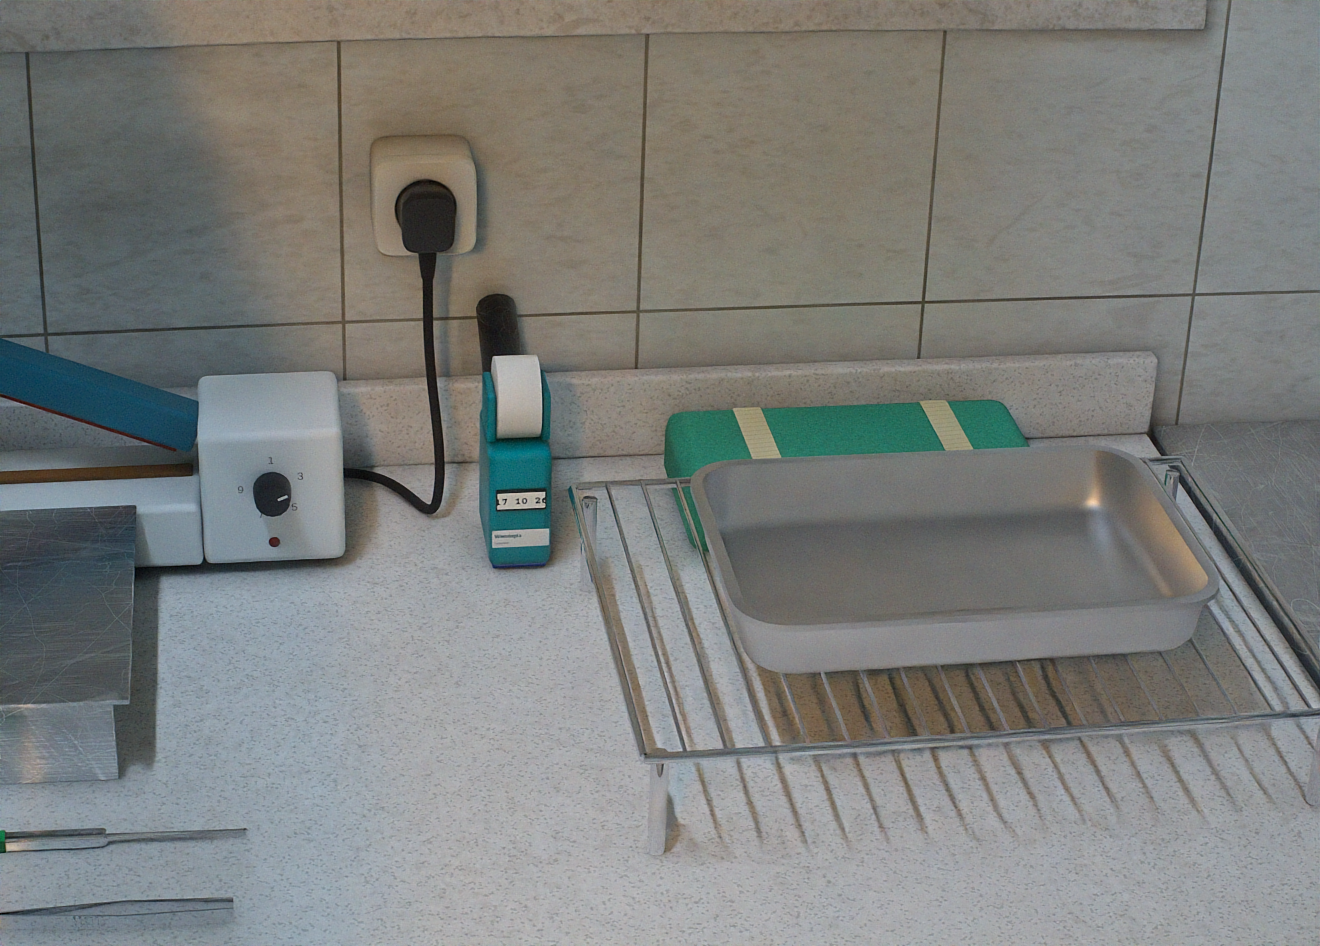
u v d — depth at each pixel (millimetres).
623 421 1797
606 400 1788
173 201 1692
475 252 1743
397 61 1672
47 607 1499
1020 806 1455
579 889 1374
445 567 1668
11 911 1321
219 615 1606
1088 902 1377
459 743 1492
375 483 1764
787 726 1520
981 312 1824
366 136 1693
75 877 1364
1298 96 1784
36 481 1637
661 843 1400
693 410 1802
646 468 1797
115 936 1321
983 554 1561
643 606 1498
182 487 1641
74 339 1726
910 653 1437
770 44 1707
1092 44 1742
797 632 1416
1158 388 1875
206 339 1741
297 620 1604
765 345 1810
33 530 1578
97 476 1643
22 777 1435
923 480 1591
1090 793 1468
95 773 1441
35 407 1615
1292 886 1393
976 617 1423
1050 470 1603
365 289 1743
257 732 1493
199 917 1332
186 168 1683
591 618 1619
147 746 1476
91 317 1720
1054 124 1766
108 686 1428
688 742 1501
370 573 1658
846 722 1525
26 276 1699
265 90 1667
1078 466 1605
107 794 1432
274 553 1644
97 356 1734
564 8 1662
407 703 1527
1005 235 1799
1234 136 1791
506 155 1715
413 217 1641
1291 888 1391
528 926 1345
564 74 1695
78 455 1674
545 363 1790
